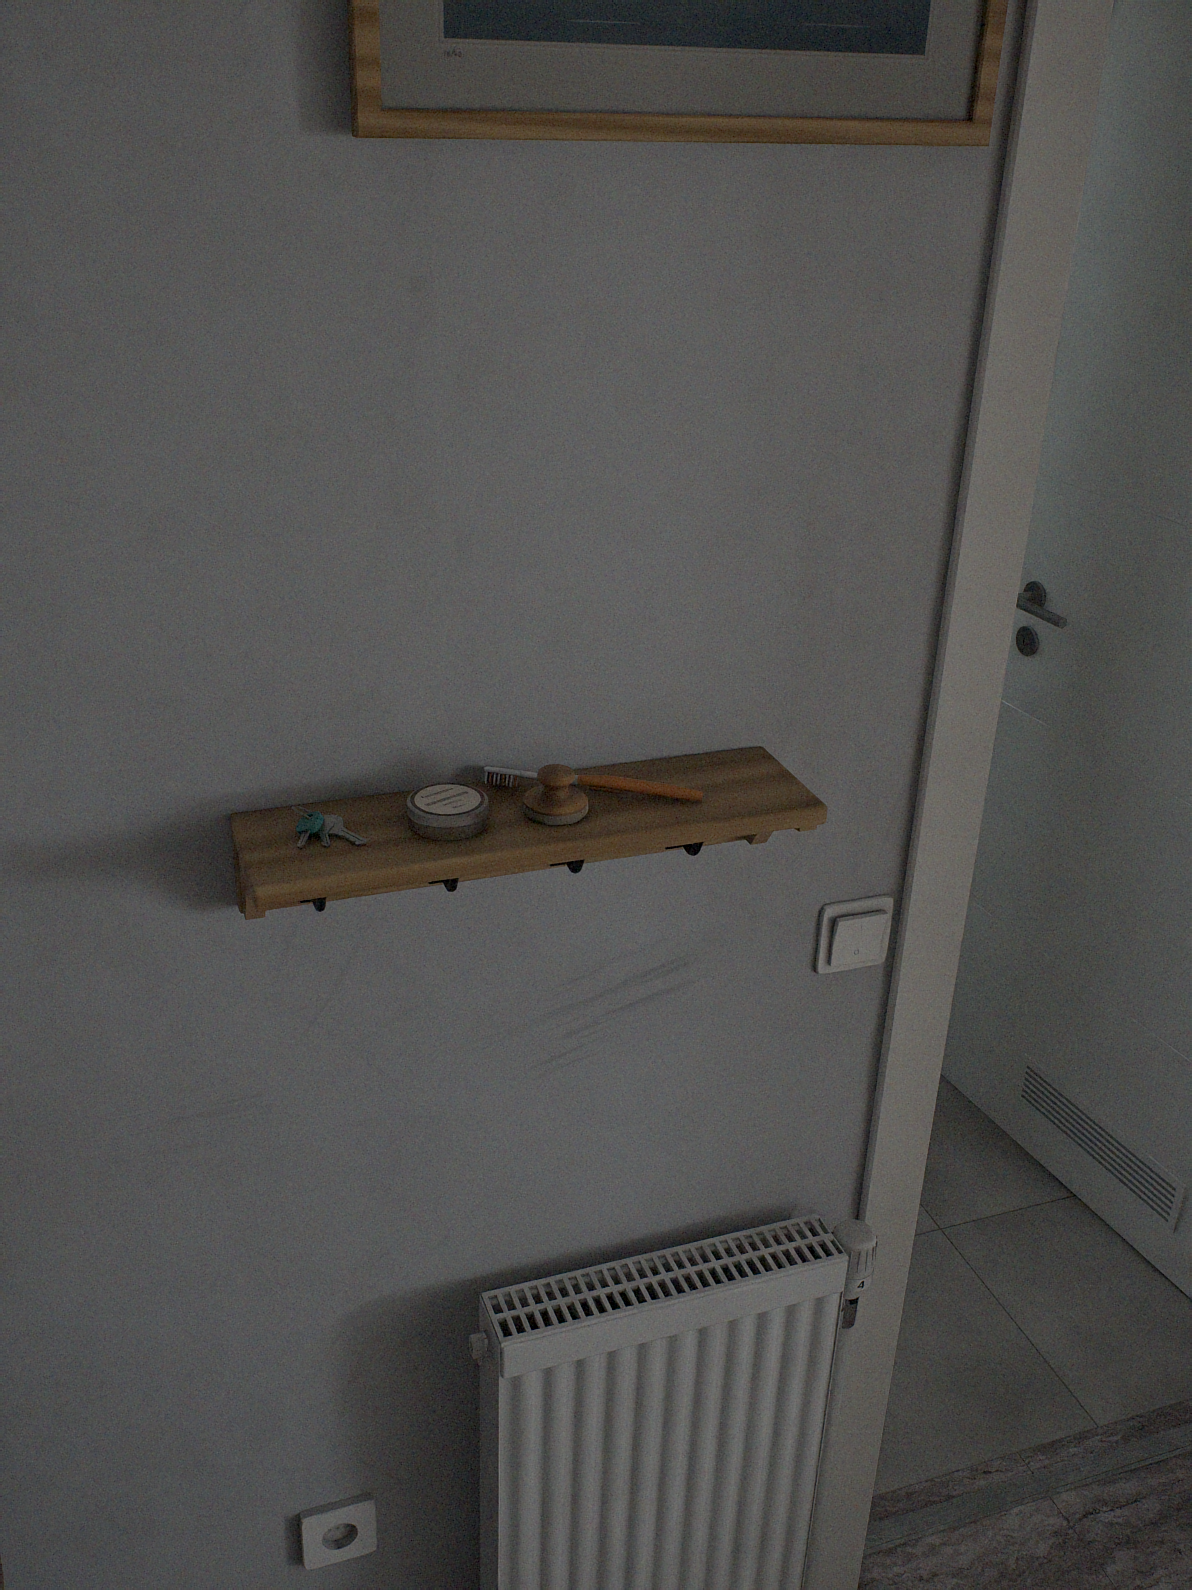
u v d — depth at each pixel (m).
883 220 1.209
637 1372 1.547
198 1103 1.344
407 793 1.273
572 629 1.270
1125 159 2.236
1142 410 2.288
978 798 1.486
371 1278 1.501
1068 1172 2.746
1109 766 2.478
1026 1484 2.185
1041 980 2.724
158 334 1.060
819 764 1.419
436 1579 1.729
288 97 1.024
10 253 1.007
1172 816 2.372
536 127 1.063
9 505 1.075
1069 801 2.578
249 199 1.043
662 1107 1.537
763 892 1.462
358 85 1.013
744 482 1.266
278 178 1.043
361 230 1.077
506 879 1.354
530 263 1.127
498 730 1.287
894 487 1.318
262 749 1.220
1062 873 2.625
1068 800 2.580
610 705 1.314
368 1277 1.499
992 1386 2.348
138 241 1.030
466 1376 1.605
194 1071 1.328
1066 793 2.582
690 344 1.198
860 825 1.467
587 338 1.167
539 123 1.063
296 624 1.185
